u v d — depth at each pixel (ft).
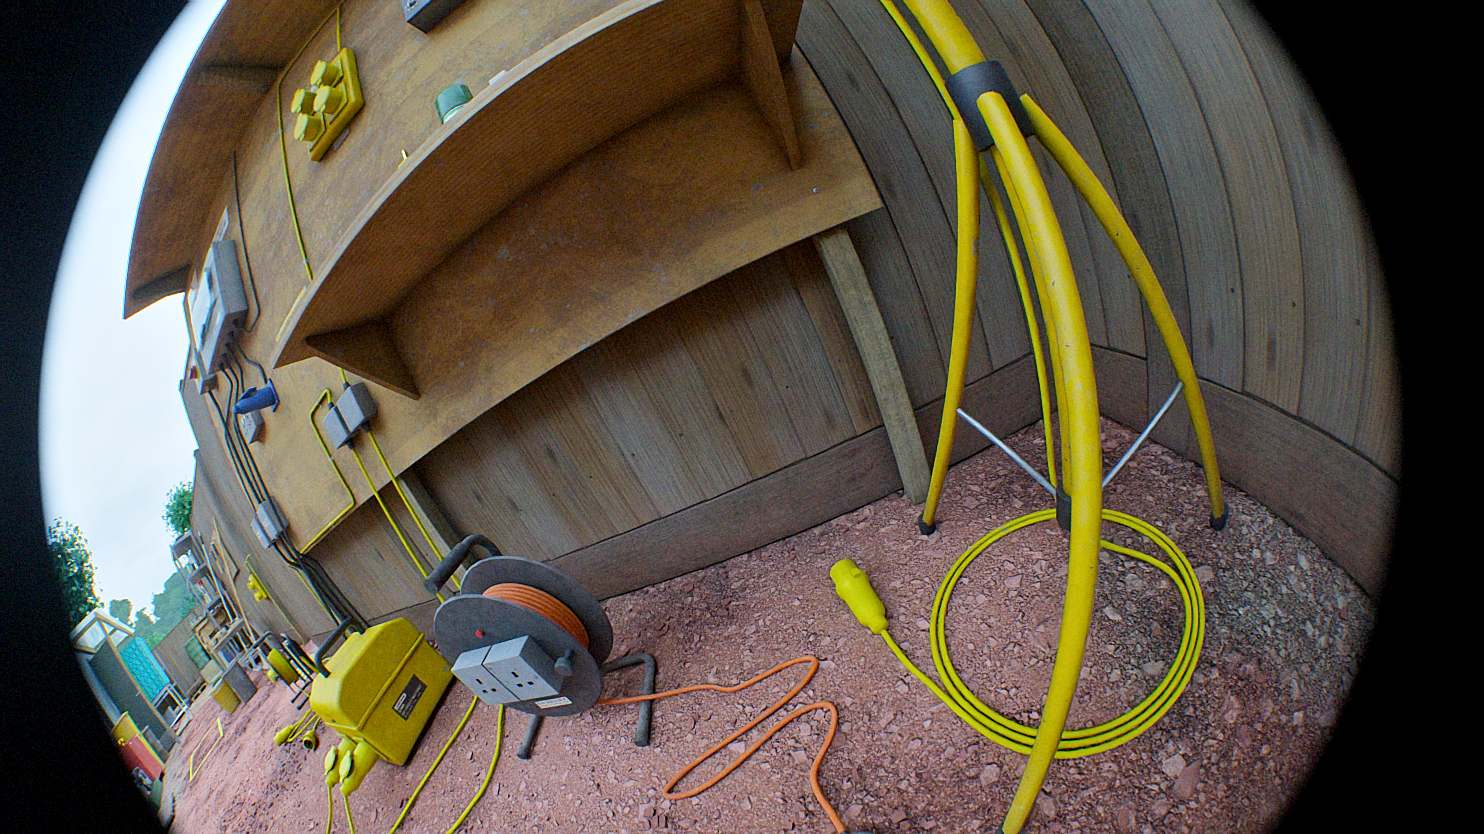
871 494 2.502
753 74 1.265
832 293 2.088
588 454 2.485
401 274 1.594
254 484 2.575
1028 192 0.541
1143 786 0.391
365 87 1.314
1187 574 0.795
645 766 1.429
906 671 1.365
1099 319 1.630
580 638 1.773
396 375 1.935
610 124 1.456
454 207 1.385
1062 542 1.428
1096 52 0.648
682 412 2.365
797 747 1.276
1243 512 0.714
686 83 1.363
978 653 1.249
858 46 1.536
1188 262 0.833
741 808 1.100
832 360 2.211
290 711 2.761
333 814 1.104
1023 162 0.531
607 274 1.834
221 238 1.547
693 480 2.531
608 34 0.843
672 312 2.153
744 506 2.564
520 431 2.450
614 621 2.639
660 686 1.894
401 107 1.424
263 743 1.977
